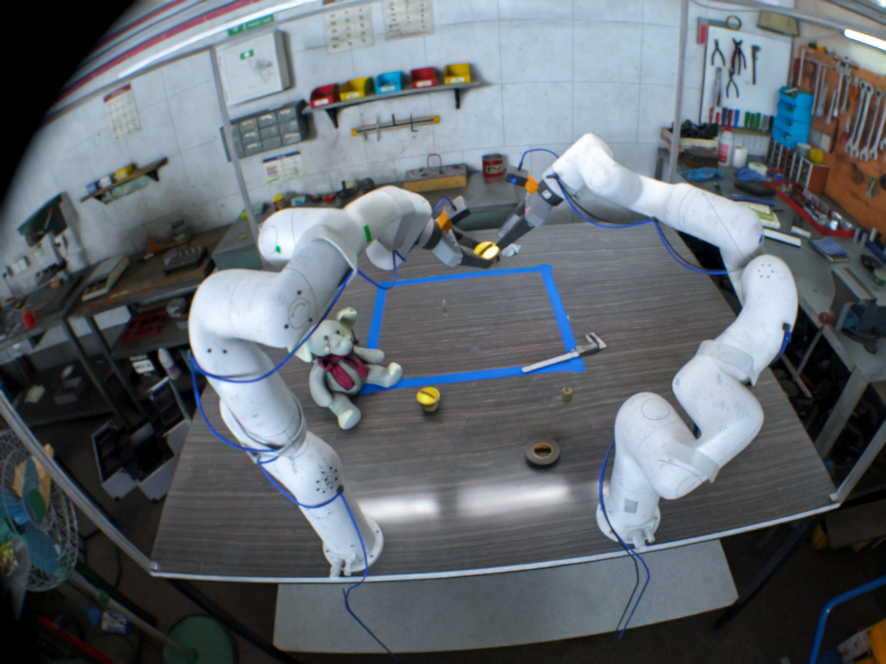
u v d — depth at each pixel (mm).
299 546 931
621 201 896
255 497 1011
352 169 2176
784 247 1564
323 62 1743
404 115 2024
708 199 752
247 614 1671
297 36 1612
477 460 1081
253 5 1426
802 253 1542
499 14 1717
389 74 1849
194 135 1817
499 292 1511
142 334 2140
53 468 587
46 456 567
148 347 2112
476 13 1700
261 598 1727
